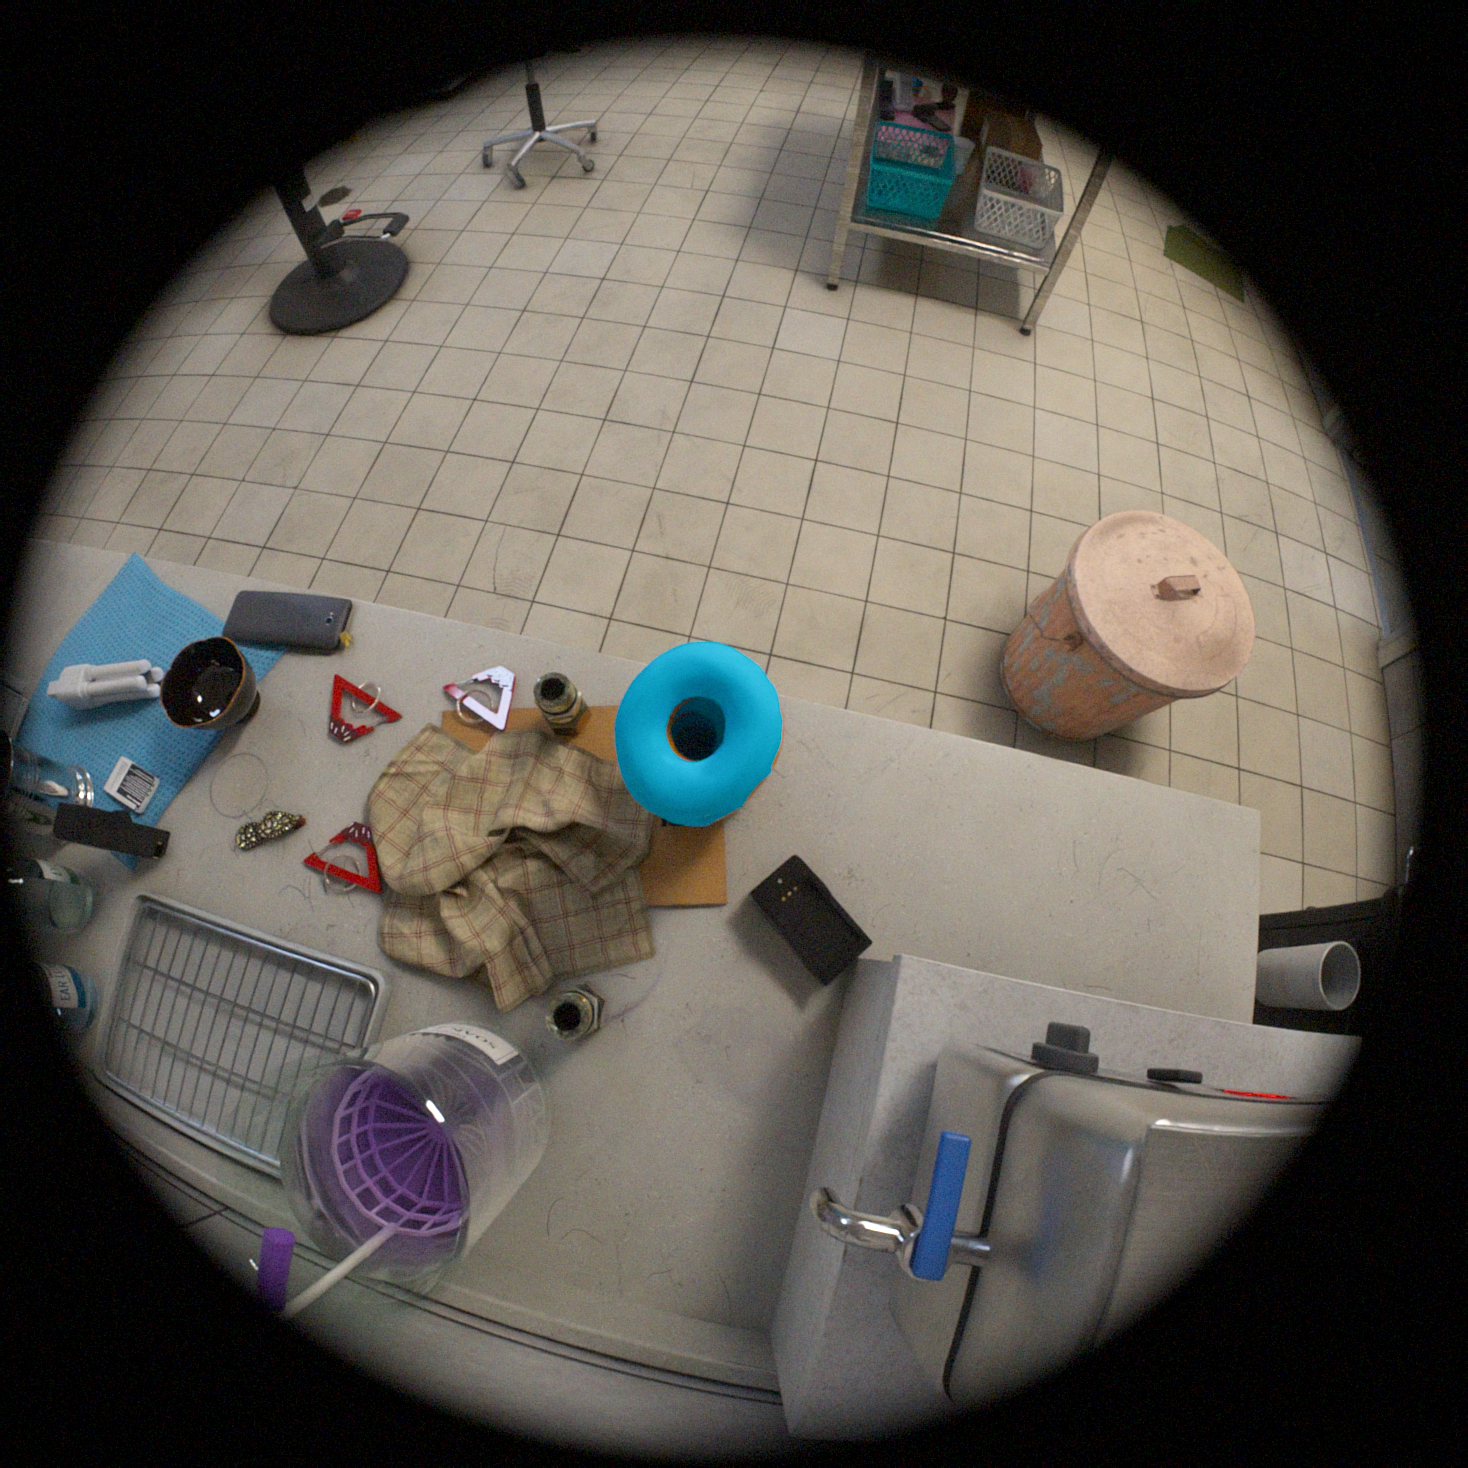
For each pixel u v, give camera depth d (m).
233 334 1.882
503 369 1.794
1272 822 1.399
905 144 1.727
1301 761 1.447
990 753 0.524
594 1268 0.407
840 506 1.648
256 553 1.600
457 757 0.511
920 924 0.482
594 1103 0.442
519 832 0.481
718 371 1.792
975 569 1.595
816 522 1.632
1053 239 1.696
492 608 1.548
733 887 0.489
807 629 1.538
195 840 0.494
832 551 1.605
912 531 1.627
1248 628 1.100
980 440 1.727
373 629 0.554
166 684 0.479
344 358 1.822
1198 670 1.065
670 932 0.479
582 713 0.503
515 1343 0.342
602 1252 0.410
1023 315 1.902
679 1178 0.427
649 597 1.561
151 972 0.457
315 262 1.788
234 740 0.522
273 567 1.586
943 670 1.508
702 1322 0.392
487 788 0.495
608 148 2.190
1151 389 1.819
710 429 1.723
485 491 1.656
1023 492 1.674
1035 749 1.450
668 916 0.482
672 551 1.601
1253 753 1.452
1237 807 0.511
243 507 1.648
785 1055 0.453
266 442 1.720
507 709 0.518
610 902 0.479
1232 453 1.751
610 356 1.809
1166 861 0.497
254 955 0.464
